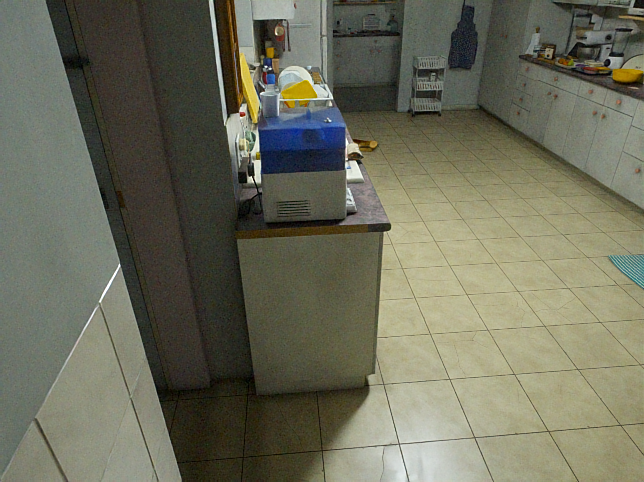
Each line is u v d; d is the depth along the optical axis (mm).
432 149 5197
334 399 2138
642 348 2399
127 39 1419
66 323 423
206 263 1912
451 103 6654
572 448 1900
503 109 5886
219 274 1945
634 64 3994
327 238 1761
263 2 3422
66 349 421
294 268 1818
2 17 351
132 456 568
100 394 487
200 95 1570
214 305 2025
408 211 3836
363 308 1951
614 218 3673
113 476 508
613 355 2358
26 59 381
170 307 1949
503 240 3395
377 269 1863
